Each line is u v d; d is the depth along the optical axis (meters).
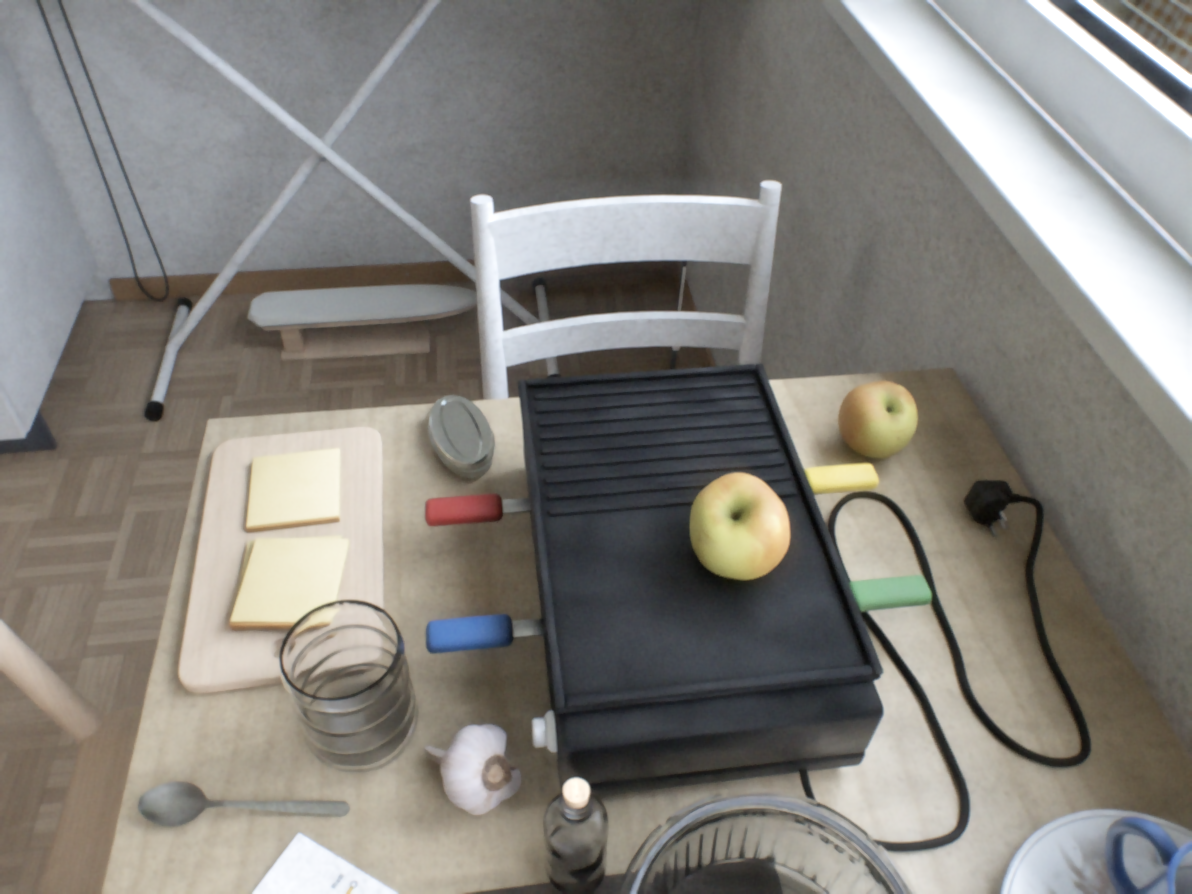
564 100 2.045
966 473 0.869
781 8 1.455
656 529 0.689
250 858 0.609
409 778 0.650
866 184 1.192
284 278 2.257
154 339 2.147
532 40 1.944
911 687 0.710
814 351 1.426
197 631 0.715
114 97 1.916
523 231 1.085
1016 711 0.698
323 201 2.140
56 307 1.945
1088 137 0.881
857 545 0.806
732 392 0.797
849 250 1.263
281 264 2.242
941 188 1.003
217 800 0.622
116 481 1.840
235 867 0.605
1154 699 0.708
